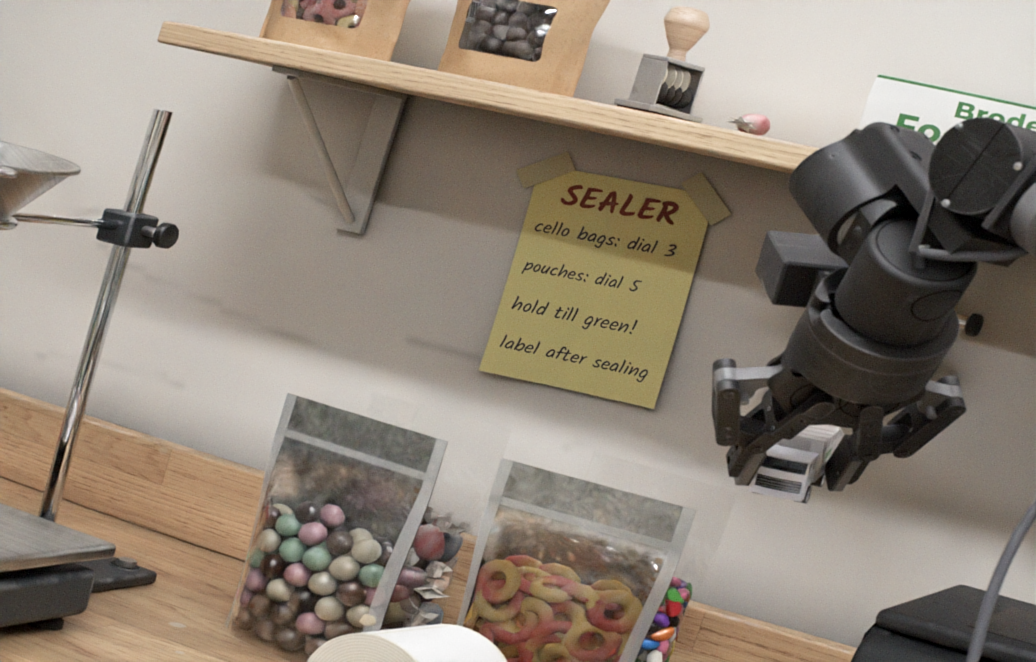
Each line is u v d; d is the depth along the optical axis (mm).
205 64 1672
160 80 1691
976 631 872
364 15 1469
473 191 1570
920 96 1265
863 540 1441
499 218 1560
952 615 1210
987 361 1405
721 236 1487
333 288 1620
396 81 1385
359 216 1599
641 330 1507
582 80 1533
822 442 1128
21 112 1753
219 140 1666
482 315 1566
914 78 1427
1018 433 1395
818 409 1054
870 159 994
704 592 1490
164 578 1497
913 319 979
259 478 1600
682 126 1300
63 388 1730
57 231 1734
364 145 1598
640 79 1396
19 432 1700
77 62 1728
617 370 1514
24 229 1749
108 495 1661
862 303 985
